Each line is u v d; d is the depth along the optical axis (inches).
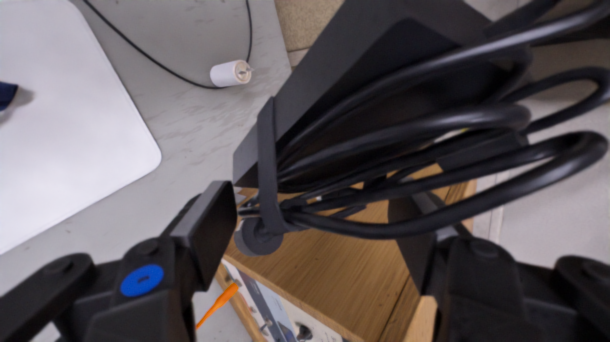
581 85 12.62
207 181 16.37
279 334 16.33
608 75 2.04
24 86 9.87
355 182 3.93
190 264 2.88
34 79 10.04
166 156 14.30
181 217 3.42
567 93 13.07
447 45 2.00
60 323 2.34
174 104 14.25
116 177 12.51
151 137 13.43
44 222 10.81
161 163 14.15
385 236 2.39
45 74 10.25
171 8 13.49
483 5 11.92
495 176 15.34
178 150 14.75
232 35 16.31
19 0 9.50
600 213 14.70
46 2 10.01
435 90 2.56
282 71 19.88
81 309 2.34
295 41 19.69
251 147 4.30
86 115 11.36
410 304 8.55
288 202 4.57
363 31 2.05
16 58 9.63
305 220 2.84
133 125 12.75
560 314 2.00
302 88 2.88
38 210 10.62
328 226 2.63
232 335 19.67
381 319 8.37
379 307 8.72
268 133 3.54
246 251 5.82
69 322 2.36
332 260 10.92
